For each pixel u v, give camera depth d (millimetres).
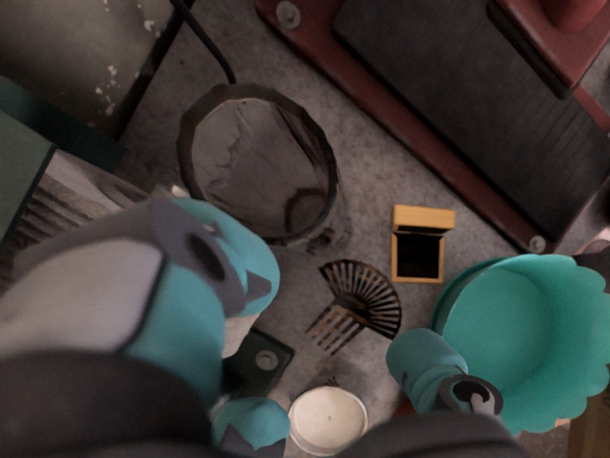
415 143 352
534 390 438
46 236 142
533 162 367
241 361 379
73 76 270
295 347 402
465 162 366
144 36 300
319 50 315
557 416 371
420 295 415
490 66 334
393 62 318
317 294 391
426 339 131
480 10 320
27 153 115
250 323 225
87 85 283
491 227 410
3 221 119
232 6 310
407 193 381
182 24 306
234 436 120
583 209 407
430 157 358
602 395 667
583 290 364
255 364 383
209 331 53
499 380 464
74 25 251
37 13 229
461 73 330
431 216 320
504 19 220
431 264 385
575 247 438
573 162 376
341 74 324
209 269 63
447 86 332
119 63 295
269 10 301
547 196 379
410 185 379
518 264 376
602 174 386
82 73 274
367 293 402
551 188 378
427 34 317
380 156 366
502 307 436
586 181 384
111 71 293
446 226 325
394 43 313
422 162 368
